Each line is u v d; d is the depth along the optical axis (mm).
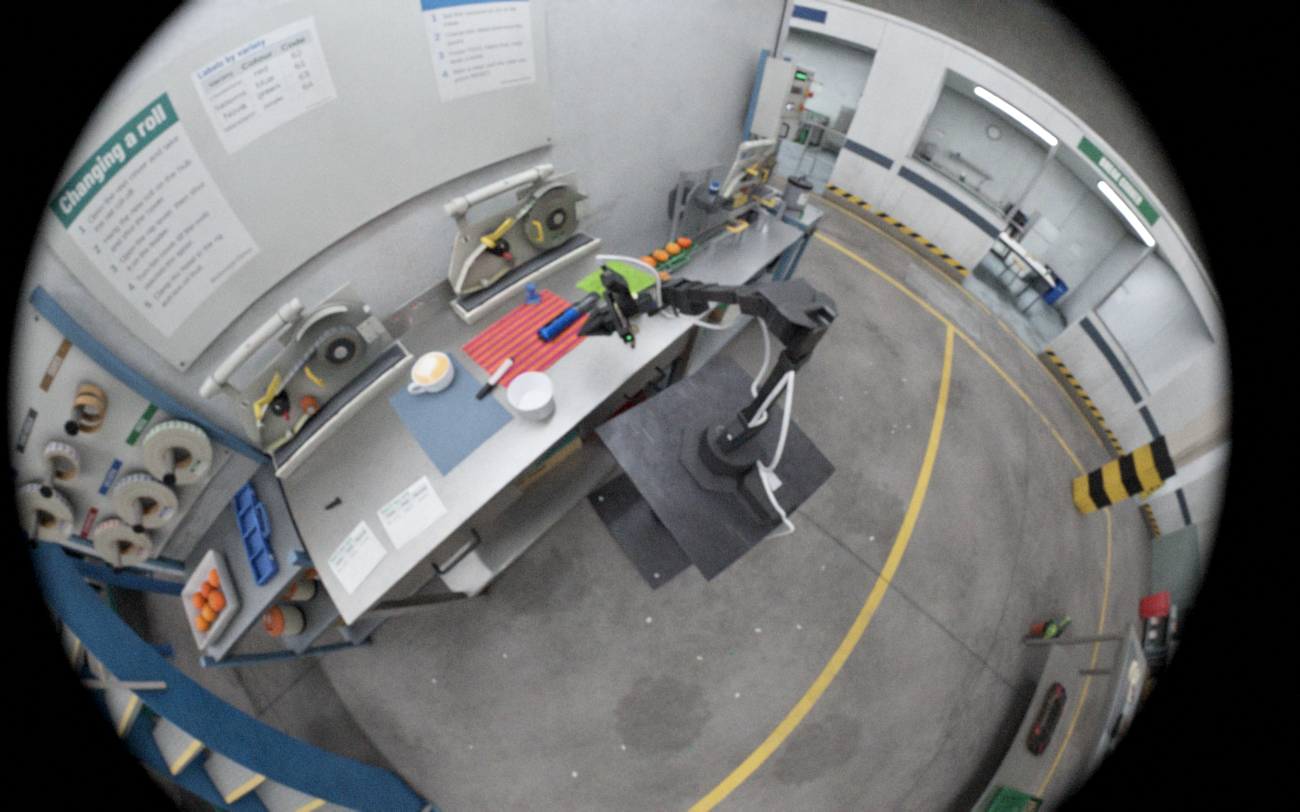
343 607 481
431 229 723
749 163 1135
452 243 804
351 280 637
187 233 234
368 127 405
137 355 232
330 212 476
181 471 371
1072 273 2522
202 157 176
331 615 739
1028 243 2907
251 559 484
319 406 668
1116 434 1383
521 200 769
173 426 331
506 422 713
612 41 584
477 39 389
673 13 571
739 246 1312
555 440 698
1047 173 1901
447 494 628
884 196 2835
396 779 674
